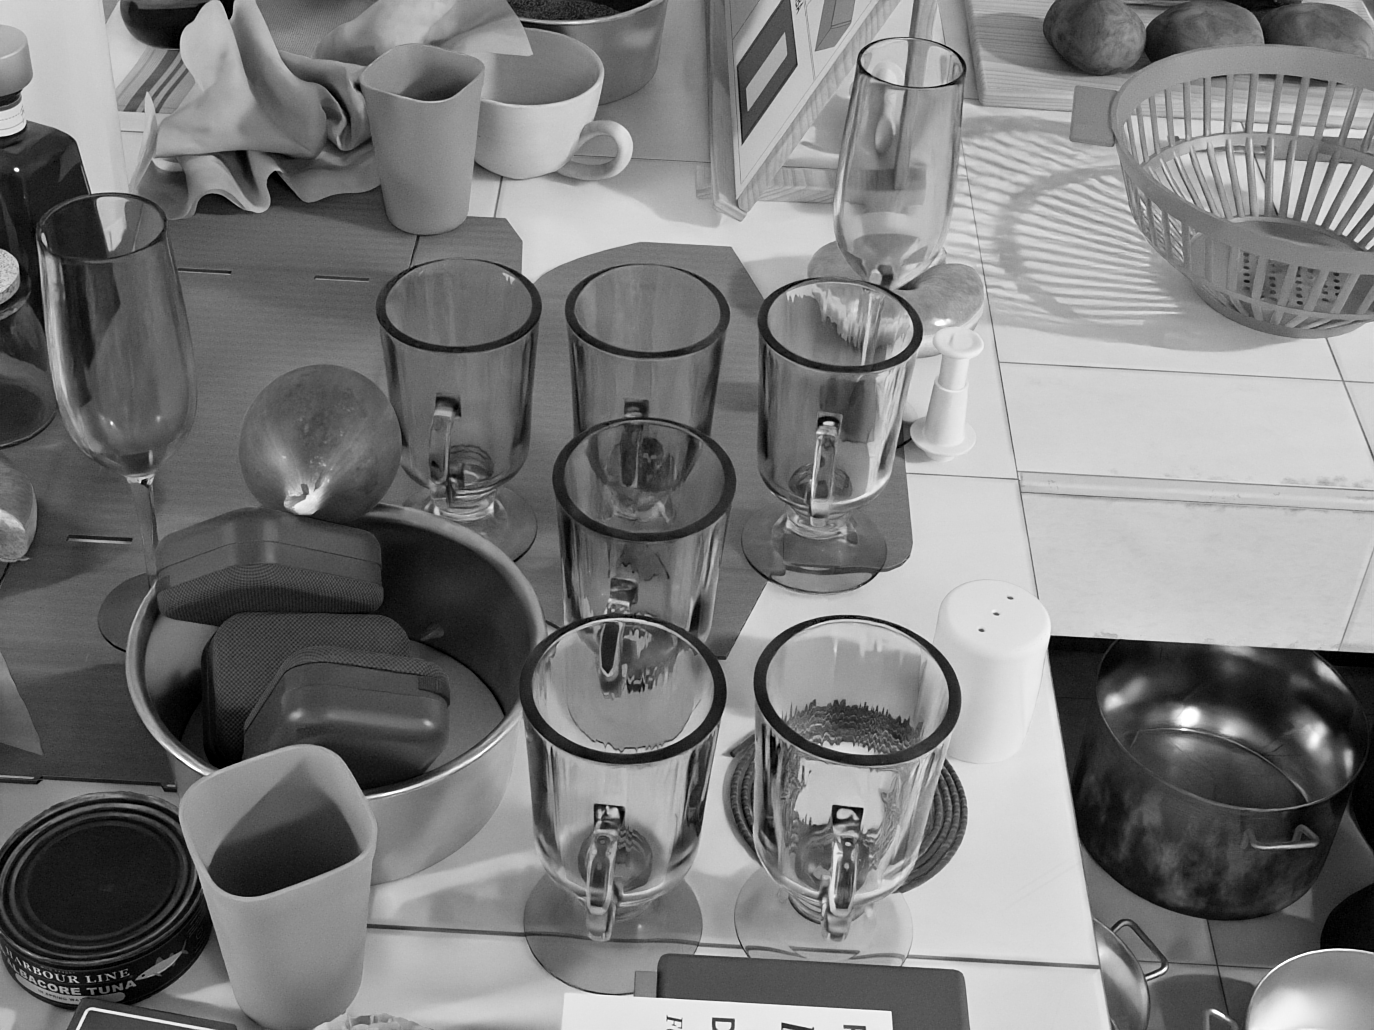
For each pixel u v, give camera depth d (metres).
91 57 1.081
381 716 0.748
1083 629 1.113
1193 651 1.971
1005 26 1.436
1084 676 2.098
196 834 0.737
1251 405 1.110
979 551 1.004
